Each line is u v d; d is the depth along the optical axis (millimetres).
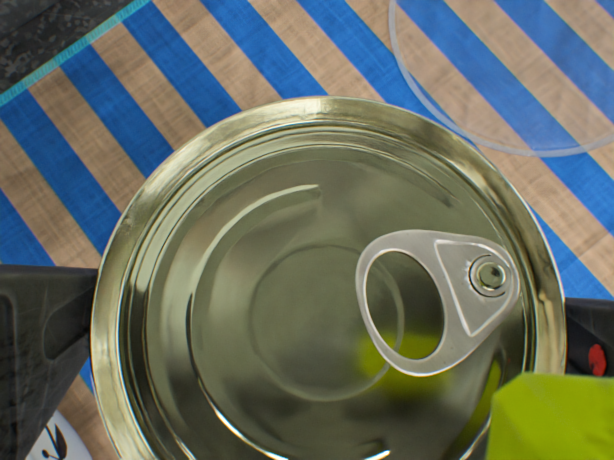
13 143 207
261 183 92
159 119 207
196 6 215
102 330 86
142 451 83
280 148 93
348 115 92
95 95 210
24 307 68
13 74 214
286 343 87
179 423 85
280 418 85
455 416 84
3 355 65
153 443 84
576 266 193
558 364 82
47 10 219
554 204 197
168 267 89
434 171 91
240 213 91
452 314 85
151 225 91
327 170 92
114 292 88
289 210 91
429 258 87
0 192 204
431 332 86
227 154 93
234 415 85
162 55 212
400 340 86
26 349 69
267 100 208
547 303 85
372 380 85
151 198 90
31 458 128
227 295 88
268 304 88
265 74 209
